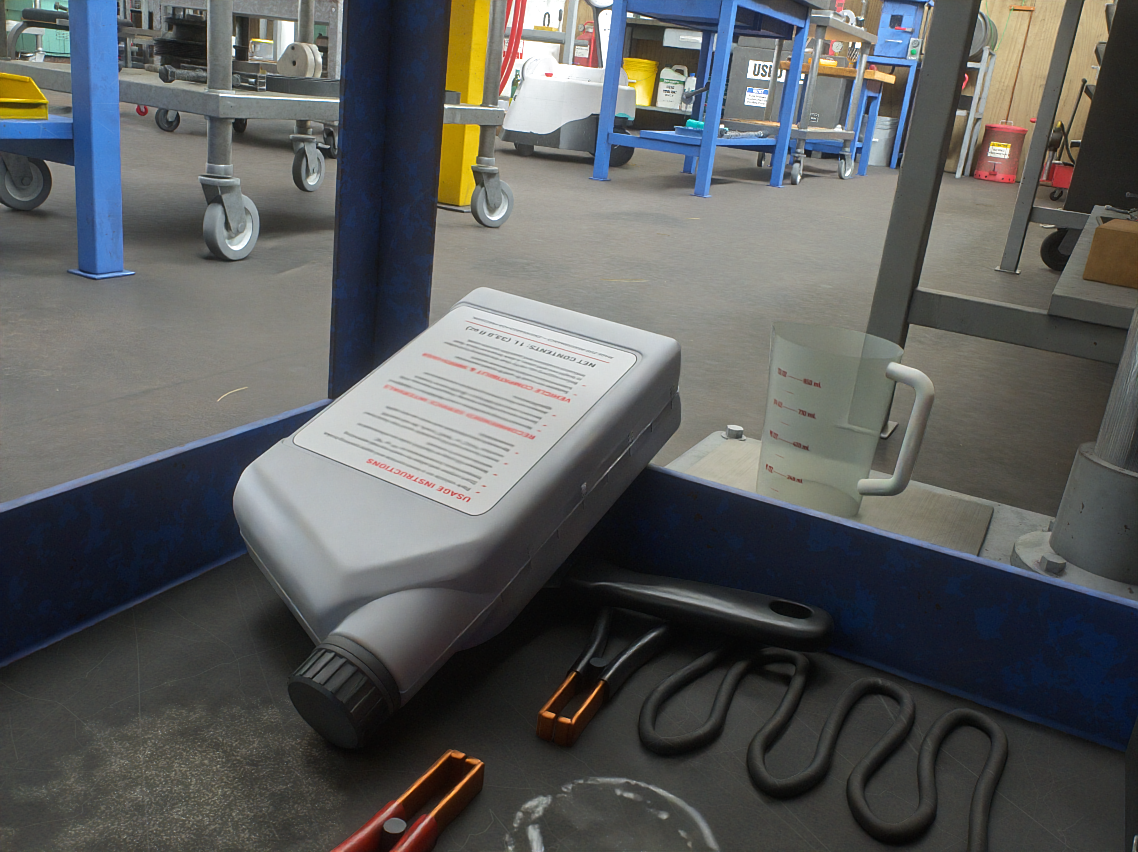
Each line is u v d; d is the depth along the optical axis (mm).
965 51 1209
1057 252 3155
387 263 608
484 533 435
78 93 1604
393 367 541
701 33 8259
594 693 450
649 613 515
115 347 1338
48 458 981
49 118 1649
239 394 1218
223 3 1754
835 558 519
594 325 558
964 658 501
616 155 5003
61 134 1617
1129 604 461
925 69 1221
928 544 499
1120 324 1193
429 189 583
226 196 1861
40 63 2098
